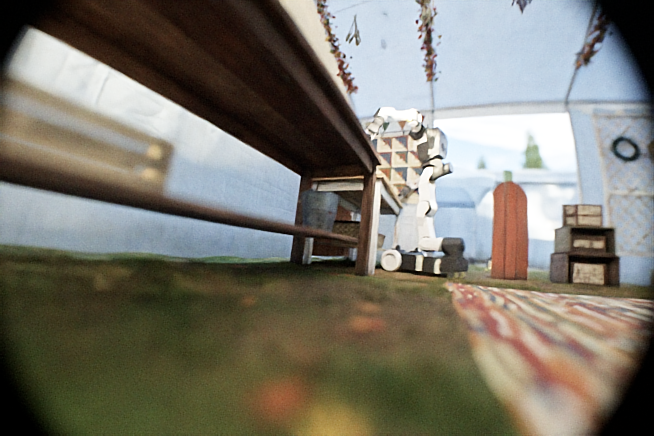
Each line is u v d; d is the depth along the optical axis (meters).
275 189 1.689
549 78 1.815
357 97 2.920
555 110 1.984
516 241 1.830
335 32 2.252
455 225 7.712
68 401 0.127
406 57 2.257
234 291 0.636
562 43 1.506
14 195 0.471
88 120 0.309
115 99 0.717
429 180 2.033
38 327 0.203
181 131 0.999
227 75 0.749
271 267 1.292
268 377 0.241
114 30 0.507
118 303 0.355
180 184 1.015
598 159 1.715
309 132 1.160
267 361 0.277
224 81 0.784
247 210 1.431
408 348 0.360
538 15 1.421
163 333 0.287
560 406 0.172
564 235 1.592
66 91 0.564
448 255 1.708
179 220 1.030
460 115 2.538
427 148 1.972
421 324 0.497
